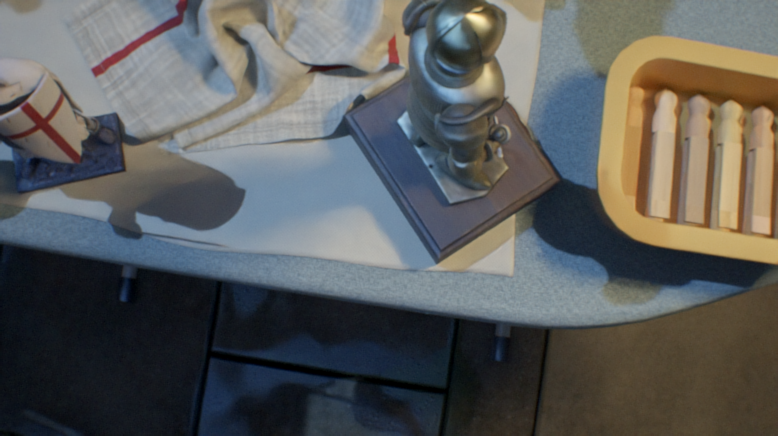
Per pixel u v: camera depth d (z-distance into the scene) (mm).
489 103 416
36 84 507
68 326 1498
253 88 650
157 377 1484
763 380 1480
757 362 1485
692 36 664
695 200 617
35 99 501
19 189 635
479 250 634
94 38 662
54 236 637
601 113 653
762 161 623
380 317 1502
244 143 647
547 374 1484
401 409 1474
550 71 659
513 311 628
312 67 655
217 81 650
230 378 1483
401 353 1491
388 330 1498
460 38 372
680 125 646
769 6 669
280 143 648
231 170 644
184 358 1489
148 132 637
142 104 650
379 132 619
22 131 519
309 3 659
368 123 620
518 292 630
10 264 1517
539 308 628
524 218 639
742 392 1476
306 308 1505
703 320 1499
